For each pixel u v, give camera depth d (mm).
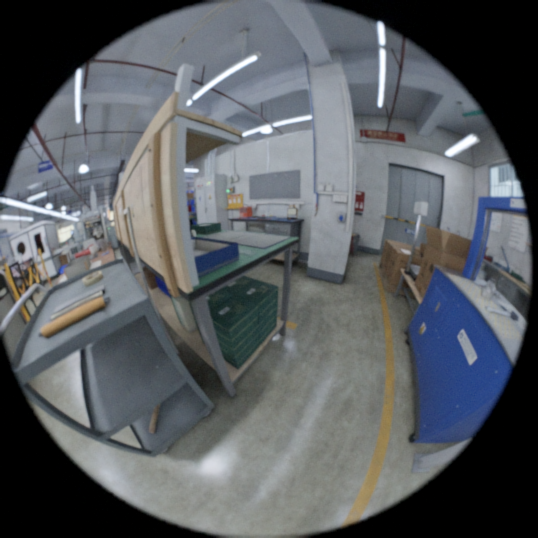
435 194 1868
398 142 1869
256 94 1602
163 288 1413
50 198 2178
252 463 340
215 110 2076
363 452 293
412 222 2392
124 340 494
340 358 930
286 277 983
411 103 908
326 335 1166
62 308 183
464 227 1472
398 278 1548
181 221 303
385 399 539
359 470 204
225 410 622
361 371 788
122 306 269
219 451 387
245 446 429
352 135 1180
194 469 263
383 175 2481
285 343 1123
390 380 648
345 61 634
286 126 3242
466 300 305
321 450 375
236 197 3098
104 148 2144
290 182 2341
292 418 577
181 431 371
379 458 220
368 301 1552
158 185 264
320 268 2067
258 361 970
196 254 624
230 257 517
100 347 407
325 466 285
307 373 855
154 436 306
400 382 602
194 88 1459
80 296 259
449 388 203
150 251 451
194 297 360
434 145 1307
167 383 369
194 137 324
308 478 240
